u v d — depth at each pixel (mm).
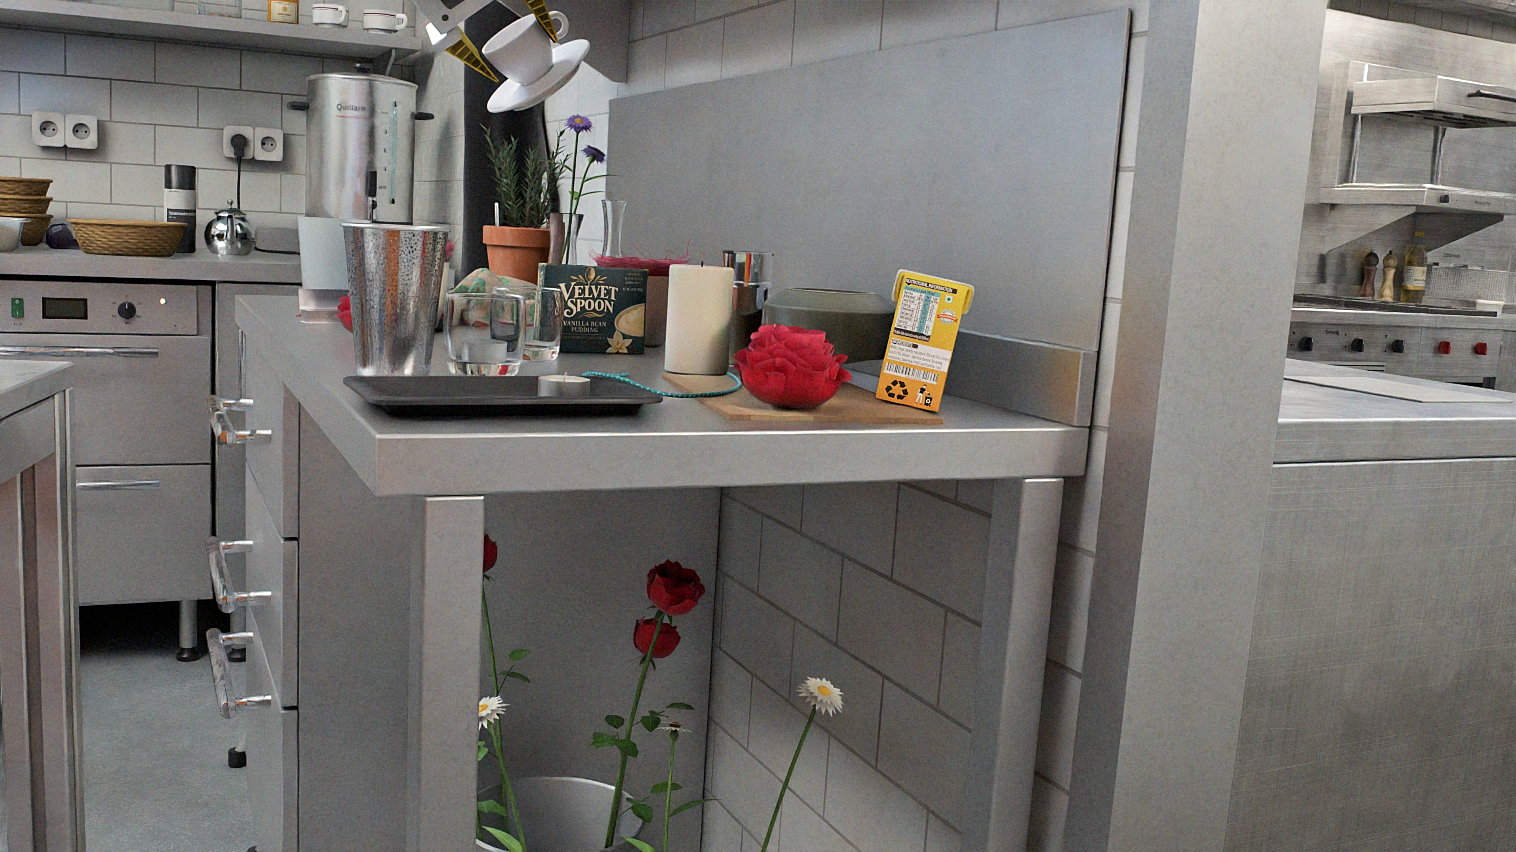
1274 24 969
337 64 3417
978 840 1092
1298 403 1318
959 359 1188
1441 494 1287
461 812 882
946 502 1241
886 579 1341
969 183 1191
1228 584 1043
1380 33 4914
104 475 2796
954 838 1235
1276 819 1265
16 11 2867
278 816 1565
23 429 779
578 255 2235
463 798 881
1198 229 971
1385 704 1304
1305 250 4933
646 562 1679
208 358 2845
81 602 2818
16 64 3113
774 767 1579
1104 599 1038
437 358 1244
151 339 2791
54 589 858
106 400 2774
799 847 1522
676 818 1759
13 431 761
